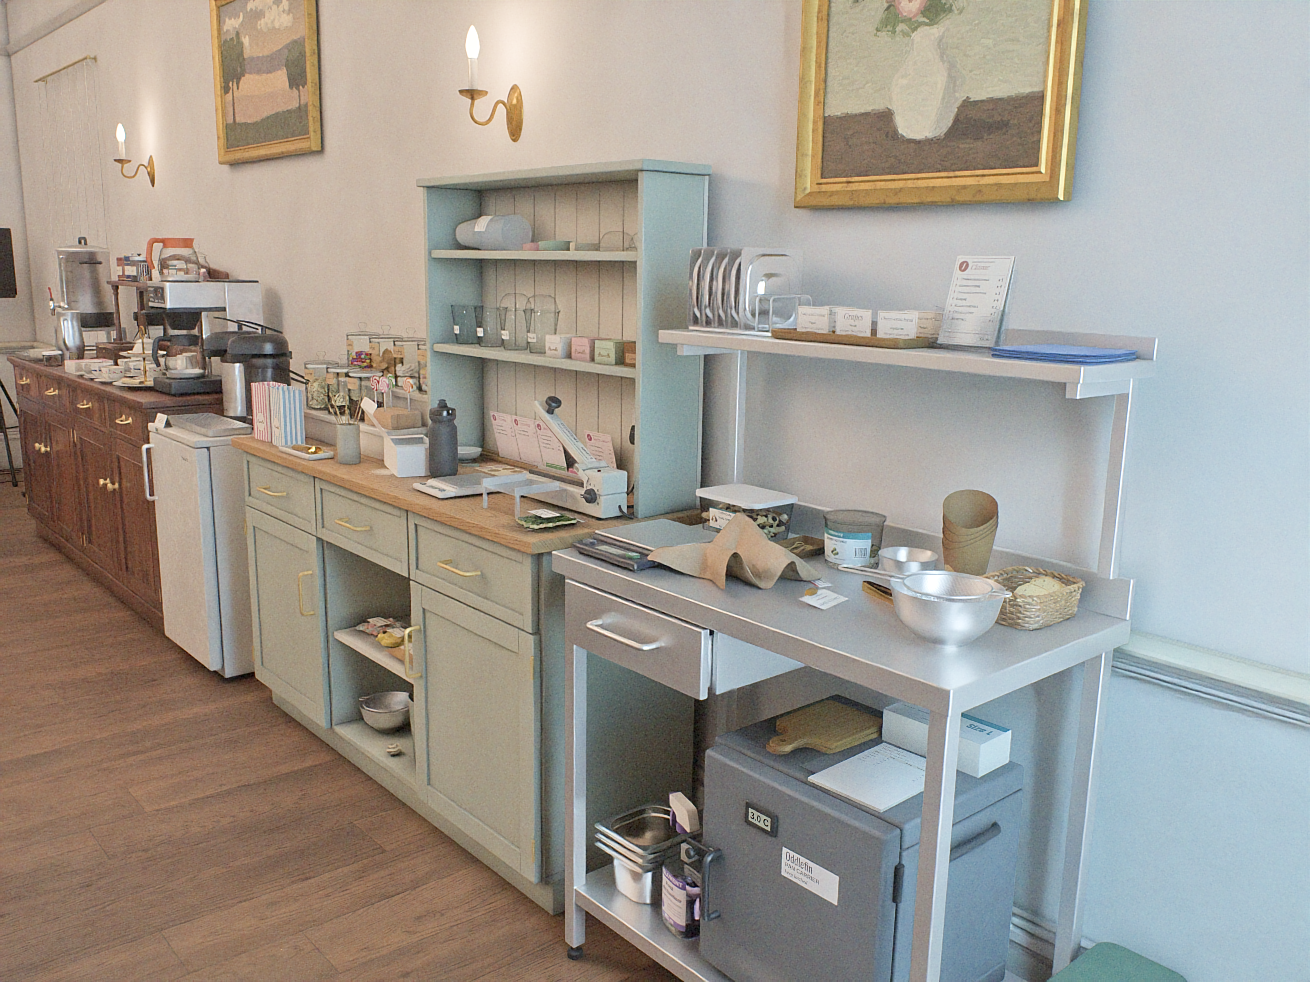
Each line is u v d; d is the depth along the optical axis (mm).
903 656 1625
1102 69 1782
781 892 1861
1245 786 1749
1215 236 1683
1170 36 1696
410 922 2465
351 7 3630
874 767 1889
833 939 1782
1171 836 1851
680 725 2648
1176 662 1774
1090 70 1797
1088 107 1807
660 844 2207
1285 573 1665
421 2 3302
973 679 1539
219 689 3768
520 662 2375
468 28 3132
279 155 4104
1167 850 1860
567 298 2850
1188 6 1671
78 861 2683
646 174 2318
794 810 1814
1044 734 2011
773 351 2026
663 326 2418
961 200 1956
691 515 2527
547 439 2919
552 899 2492
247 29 4214
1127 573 1855
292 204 4154
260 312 4271
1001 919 1958
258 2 4110
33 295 7412
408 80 3413
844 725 2025
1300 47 1564
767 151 2344
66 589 4852
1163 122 1720
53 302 5514
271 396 3316
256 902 2529
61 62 6255
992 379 2004
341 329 3968
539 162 2955
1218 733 1771
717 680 1901
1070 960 1922
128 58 5372
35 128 6859
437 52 3269
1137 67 1740
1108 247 1811
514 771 2463
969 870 1855
